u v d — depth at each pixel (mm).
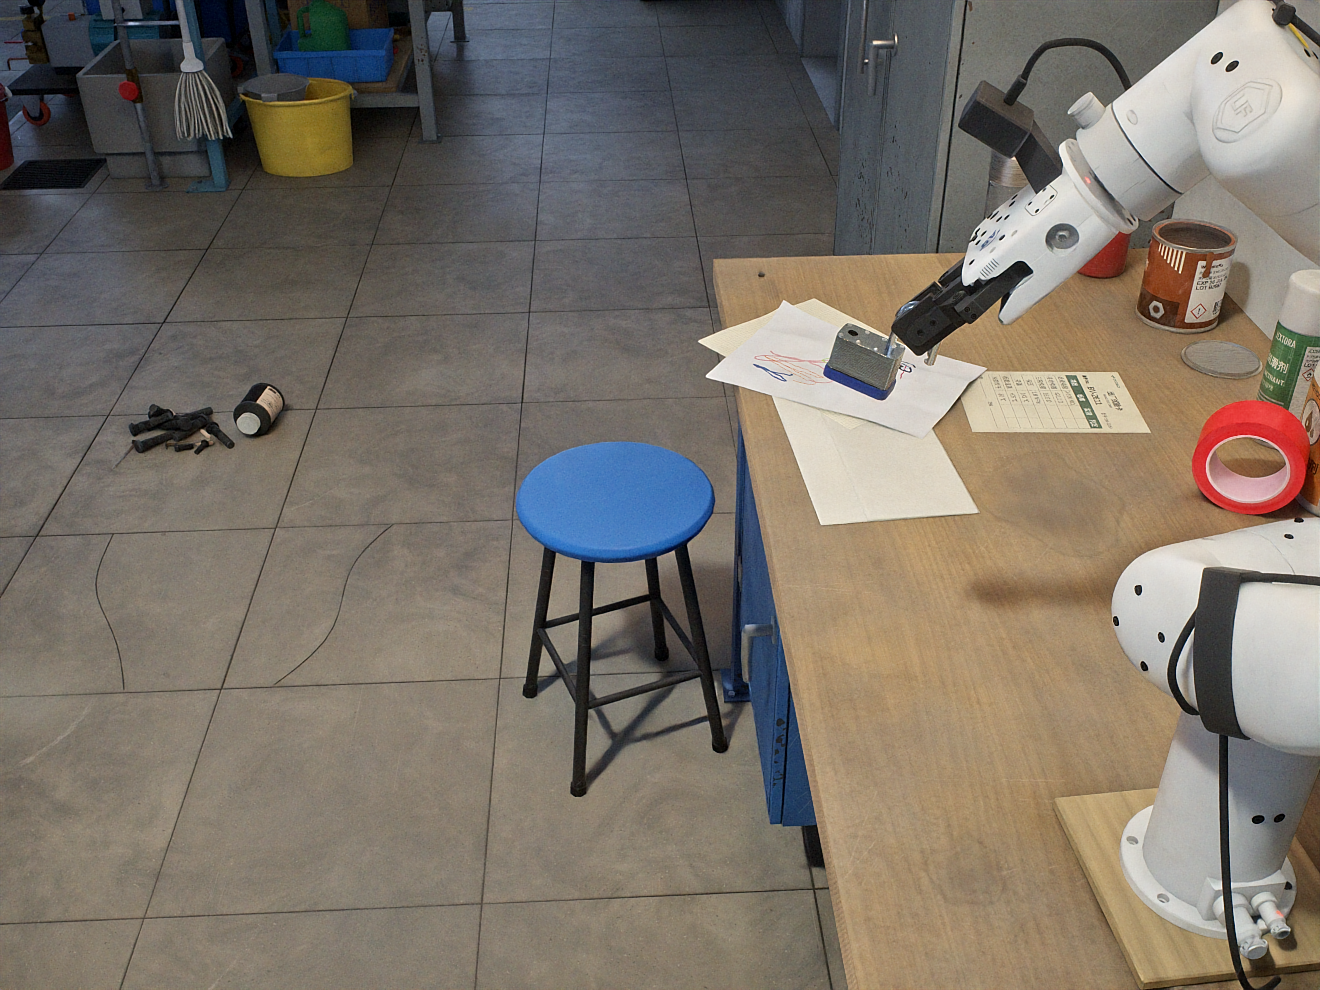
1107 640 1232
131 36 4925
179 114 4212
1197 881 939
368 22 4986
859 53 2308
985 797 1069
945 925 965
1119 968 933
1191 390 1627
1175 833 938
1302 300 1420
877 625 1252
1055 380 1649
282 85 4539
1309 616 692
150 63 4695
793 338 1731
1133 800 1051
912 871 1007
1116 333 1757
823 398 1606
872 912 975
